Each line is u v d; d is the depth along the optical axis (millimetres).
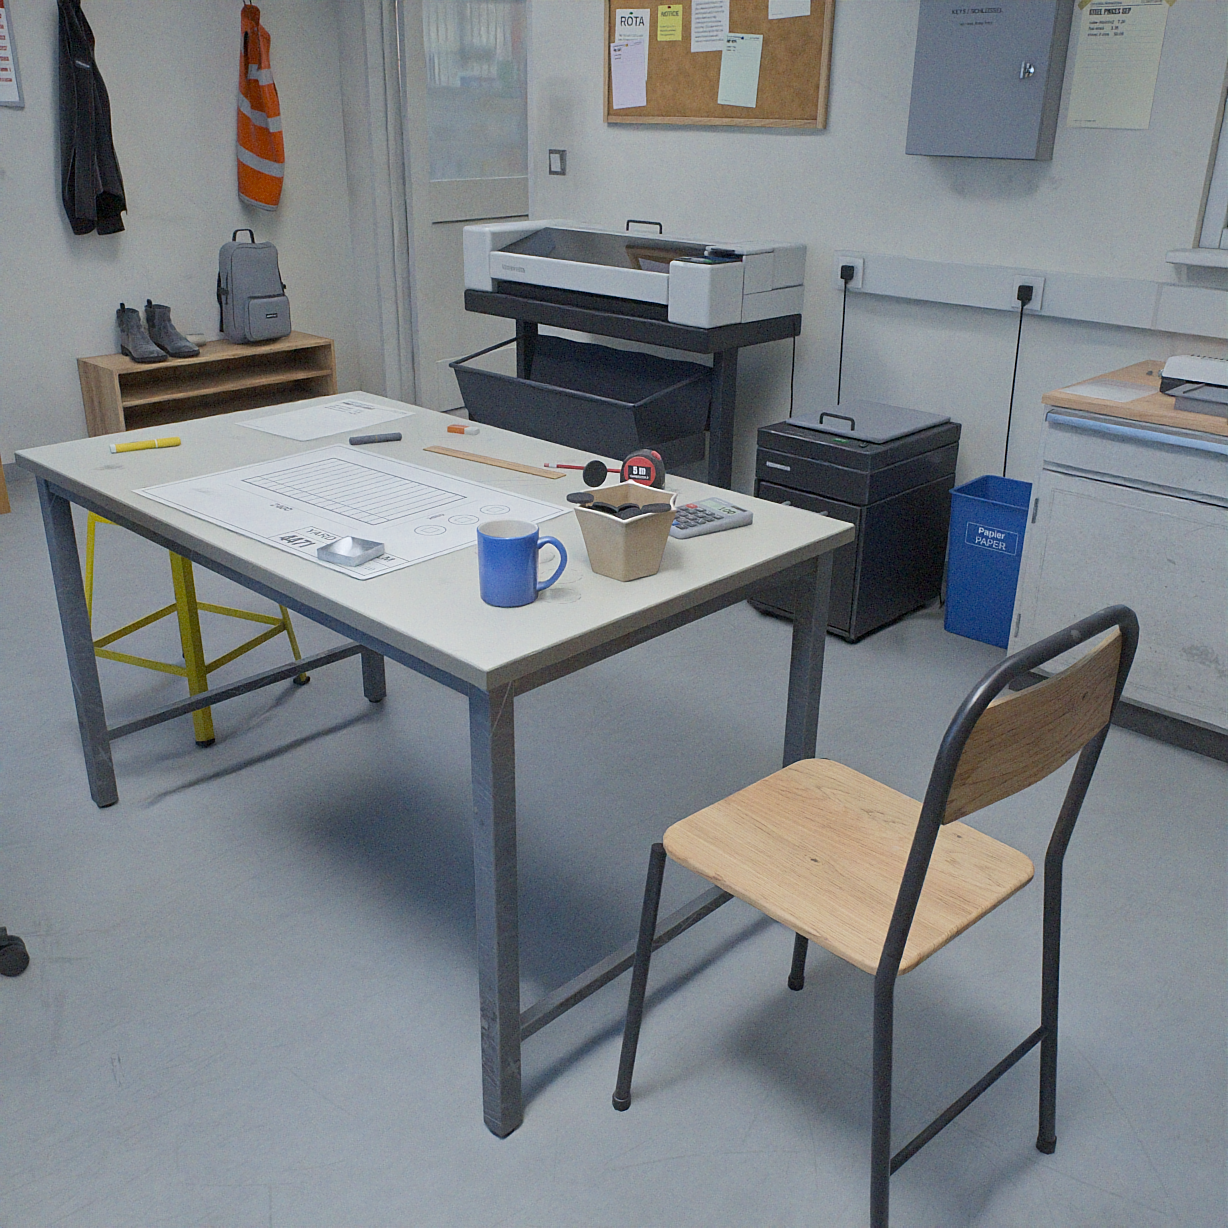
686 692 3003
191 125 4687
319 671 3083
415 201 5233
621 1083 1731
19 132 4256
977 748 1213
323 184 5163
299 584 1624
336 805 2497
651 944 1635
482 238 3864
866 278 3577
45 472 2127
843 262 3605
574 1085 1794
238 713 2865
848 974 2033
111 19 4372
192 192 4762
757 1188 1628
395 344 5415
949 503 3430
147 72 4514
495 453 2237
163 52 4536
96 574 3686
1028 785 1295
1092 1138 1716
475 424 2437
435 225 5373
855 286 3599
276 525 1833
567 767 2655
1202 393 2584
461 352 5690
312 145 5077
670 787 2583
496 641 1455
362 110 5041
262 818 2448
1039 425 3384
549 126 4346
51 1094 1762
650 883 1593
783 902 1459
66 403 4633
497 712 1446
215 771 2616
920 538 3362
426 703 2927
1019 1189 1633
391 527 1836
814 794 1690
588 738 2778
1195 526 2574
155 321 4694
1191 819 2497
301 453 2211
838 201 3628
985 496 3395
